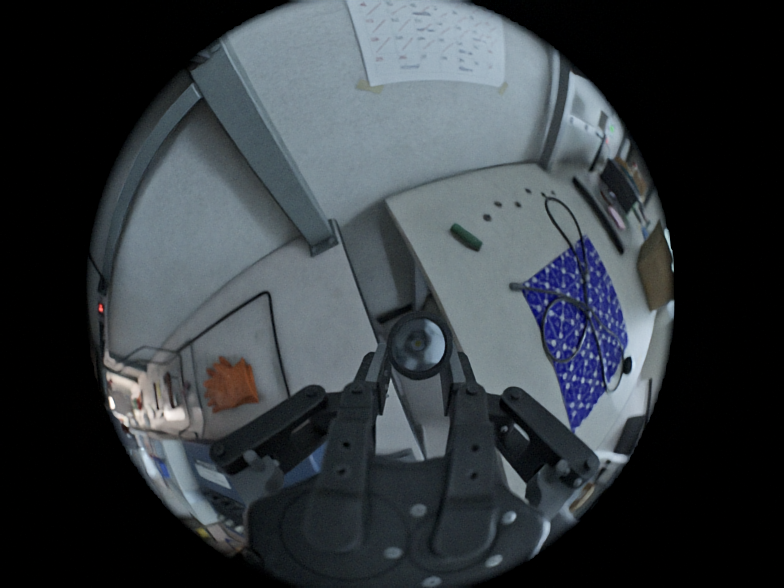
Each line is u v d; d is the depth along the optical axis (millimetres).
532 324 261
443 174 401
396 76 169
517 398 54
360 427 51
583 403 175
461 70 155
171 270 270
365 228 486
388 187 394
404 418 256
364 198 399
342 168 314
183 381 349
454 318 293
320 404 68
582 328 226
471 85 186
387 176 366
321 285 354
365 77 164
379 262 649
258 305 369
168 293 308
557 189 340
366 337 308
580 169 357
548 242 300
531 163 386
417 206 378
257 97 118
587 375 192
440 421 972
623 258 220
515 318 272
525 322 266
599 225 276
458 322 290
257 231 349
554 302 254
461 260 323
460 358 97
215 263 349
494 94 199
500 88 179
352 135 259
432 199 378
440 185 390
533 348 248
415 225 362
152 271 224
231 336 359
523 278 290
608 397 146
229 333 363
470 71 154
